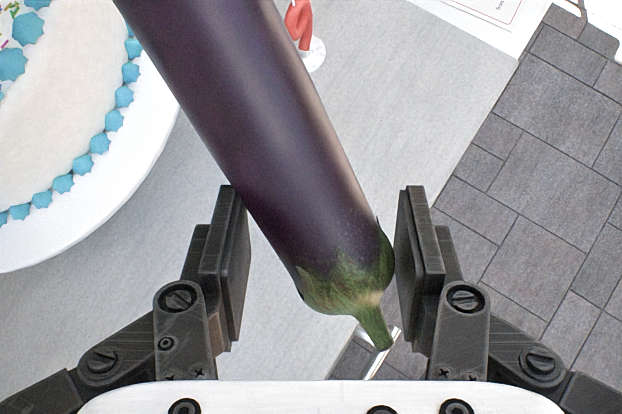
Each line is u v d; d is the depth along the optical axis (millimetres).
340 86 466
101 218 348
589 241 1291
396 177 447
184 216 457
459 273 144
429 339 137
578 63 1376
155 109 358
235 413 97
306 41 454
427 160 447
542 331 1263
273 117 147
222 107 148
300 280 157
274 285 439
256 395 101
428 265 135
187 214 458
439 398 100
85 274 456
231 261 141
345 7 480
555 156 1337
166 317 125
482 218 1325
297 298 436
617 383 1224
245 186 153
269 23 151
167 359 115
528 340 126
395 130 454
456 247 1318
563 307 1269
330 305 154
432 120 453
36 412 113
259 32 148
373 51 469
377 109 459
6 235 352
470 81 456
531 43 1398
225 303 141
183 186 463
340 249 148
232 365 431
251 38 147
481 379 112
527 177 1333
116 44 347
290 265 157
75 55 301
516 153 1347
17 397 115
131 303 448
